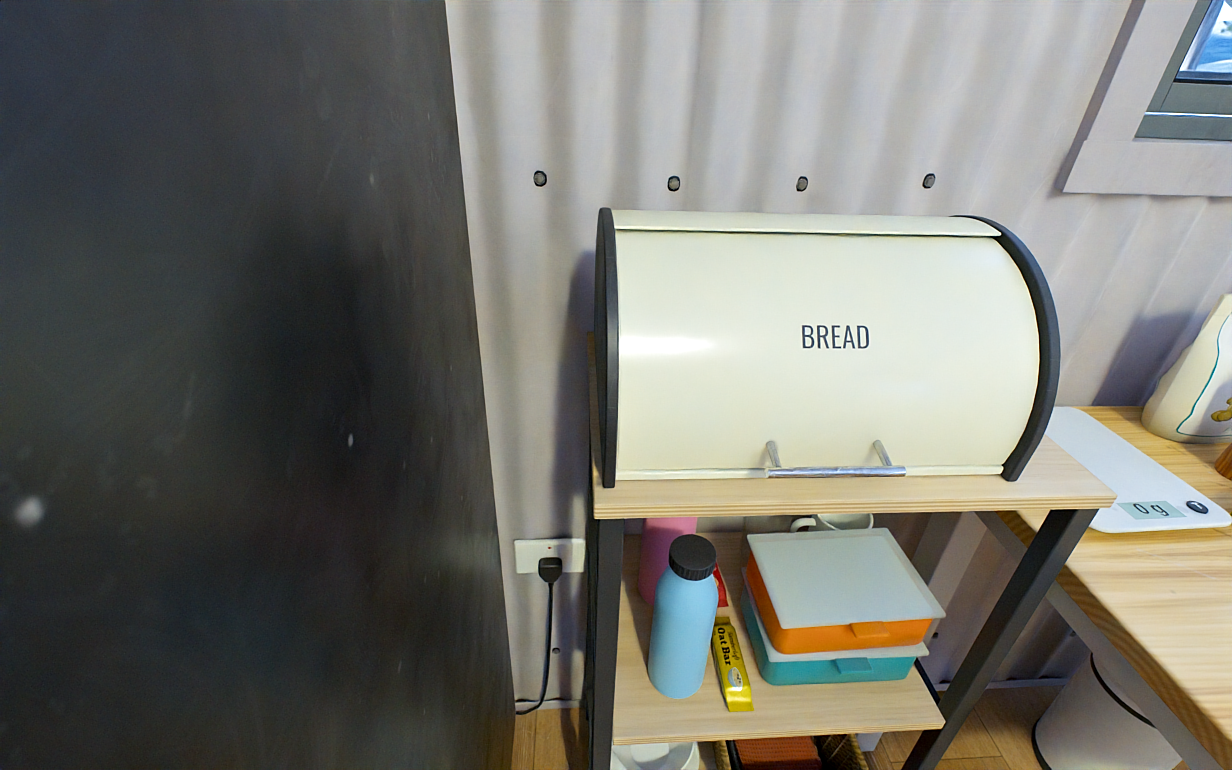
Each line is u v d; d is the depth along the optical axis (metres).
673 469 0.471
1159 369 0.817
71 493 0.131
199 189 0.176
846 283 0.453
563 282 0.693
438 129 0.481
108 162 0.142
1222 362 0.687
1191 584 0.538
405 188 0.388
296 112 0.237
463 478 0.586
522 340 0.726
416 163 0.415
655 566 0.743
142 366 0.153
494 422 0.805
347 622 0.289
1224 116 0.689
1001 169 0.667
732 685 0.671
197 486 0.175
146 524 0.154
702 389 0.434
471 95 0.592
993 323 0.451
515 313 0.704
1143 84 0.612
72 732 0.131
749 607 0.744
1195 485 0.666
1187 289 0.758
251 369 0.204
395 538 0.366
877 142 0.644
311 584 0.250
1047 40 0.600
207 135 0.180
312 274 0.251
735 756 0.929
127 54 0.148
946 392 0.449
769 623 0.670
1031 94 0.626
